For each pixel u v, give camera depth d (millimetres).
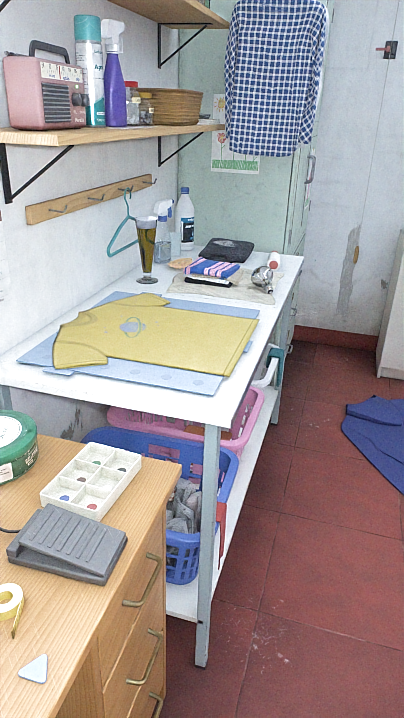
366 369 3088
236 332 1362
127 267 1876
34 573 762
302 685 1371
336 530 1885
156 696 1155
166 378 1127
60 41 1271
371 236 3039
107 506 876
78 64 1212
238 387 1122
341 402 2725
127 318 1426
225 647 1461
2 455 911
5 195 1151
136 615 984
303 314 3361
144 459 1018
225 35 1958
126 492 929
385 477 2167
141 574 957
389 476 2167
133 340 1294
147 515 878
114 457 999
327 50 2558
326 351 3303
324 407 2672
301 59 1748
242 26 1757
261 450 2315
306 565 1735
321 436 2431
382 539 1853
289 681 1379
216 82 2035
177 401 1060
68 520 799
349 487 2105
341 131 2852
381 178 2894
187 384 1106
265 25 1745
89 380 1128
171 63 1982
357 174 2920
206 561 1220
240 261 2008
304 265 3224
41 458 1010
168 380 1119
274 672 1400
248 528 1880
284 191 2135
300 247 2829
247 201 2195
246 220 2231
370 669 1417
